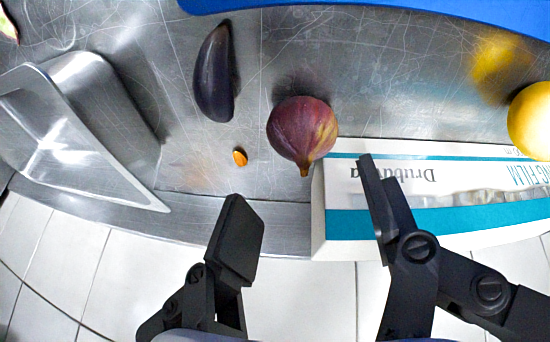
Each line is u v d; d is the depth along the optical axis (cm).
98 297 22.7
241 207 10.5
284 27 10.9
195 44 12.1
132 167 15.3
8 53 11.8
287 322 21.1
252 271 9.3
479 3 6.1
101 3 9.6
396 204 6.4
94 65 11.4
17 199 34.7
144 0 9.8
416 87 12.5
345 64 12.2
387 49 10.9
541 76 8.6
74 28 10.8
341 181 14.9
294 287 23.8
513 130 10.1
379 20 9.6
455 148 15.5
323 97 14.5
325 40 11.2
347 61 12.0
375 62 11.7
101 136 12.0
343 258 17.3
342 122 16.2
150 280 24.9
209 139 19.8
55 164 23.5
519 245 20.3
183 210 29.4
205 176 26.0
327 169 15.6
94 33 11.3
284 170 22.8
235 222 9.6
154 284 24.6
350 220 12.8
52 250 27.0
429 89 12.4
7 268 23.4
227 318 7.4
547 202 10.1
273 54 12.3
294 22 10.6
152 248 28.0
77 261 26.1
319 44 11.4
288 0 8.2
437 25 9.0
